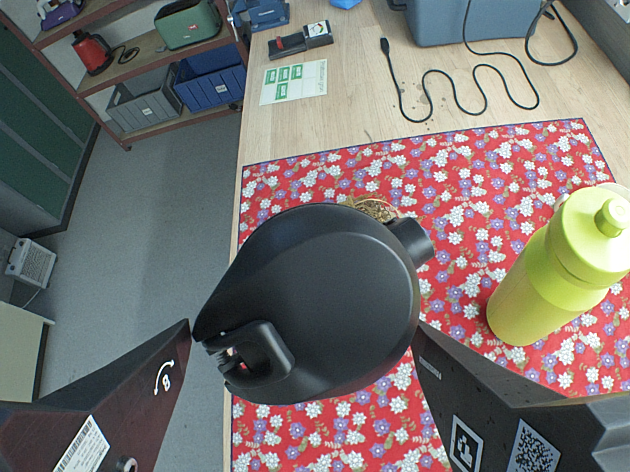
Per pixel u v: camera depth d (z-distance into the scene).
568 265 0.199
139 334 1.531
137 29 1.731
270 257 0.095
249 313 0.098
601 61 0.511
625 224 0.168
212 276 1.566
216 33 1.469
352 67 0.625
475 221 0.447
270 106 0.627
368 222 0.101
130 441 0.080
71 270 1.805
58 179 1.878
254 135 0.605
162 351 0.098
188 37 1.458
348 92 0.598
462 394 0.088
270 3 0.704
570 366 0.347
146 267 1.677
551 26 0.572
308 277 0.095
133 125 1.968
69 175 1.971
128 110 1.850
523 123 0.492
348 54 0.644
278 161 0.565
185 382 1.388
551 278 0.229
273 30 0.742
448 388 0.096
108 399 0.072
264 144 0.590
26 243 1.660
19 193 1.589
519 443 0.065
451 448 0.093
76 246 1.871
